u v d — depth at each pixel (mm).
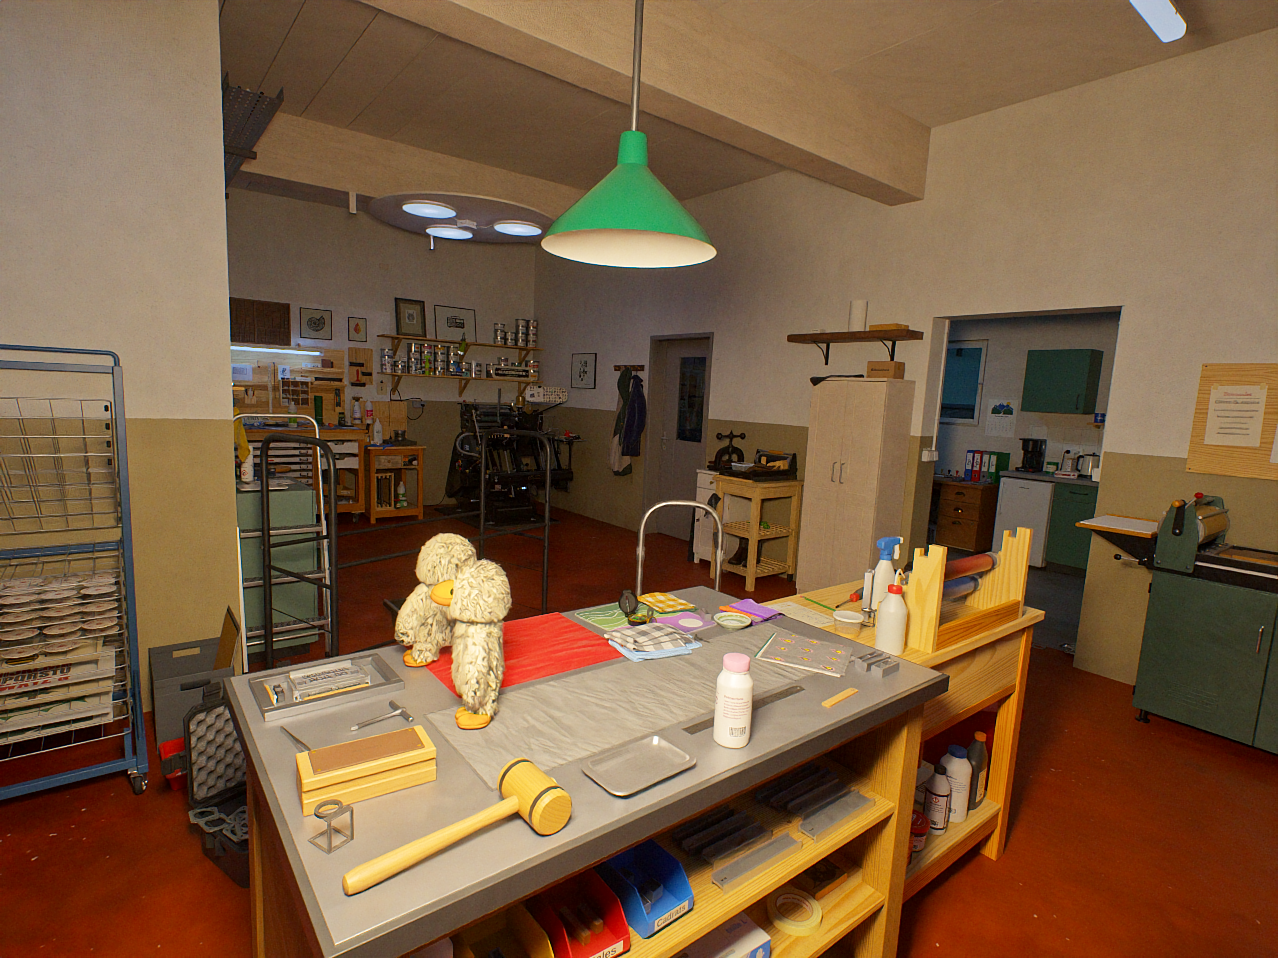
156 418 2797
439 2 2456
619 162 1234
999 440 7104
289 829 871
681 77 3130
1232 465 3327
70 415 2626
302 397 7007
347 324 7321
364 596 4617
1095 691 3610
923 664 1661
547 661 1445
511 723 1170
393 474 7107
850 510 4666
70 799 2301
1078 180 3804
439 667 1388
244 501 3327
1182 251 3453
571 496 8211
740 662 1112
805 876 1545
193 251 2797
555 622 1690
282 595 3495
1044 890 2086
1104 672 3819
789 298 5451
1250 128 3227
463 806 935
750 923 1348
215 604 3025
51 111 2475
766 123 3511
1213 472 3386
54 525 2641
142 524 2817
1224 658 2986
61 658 2129
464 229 5684
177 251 2764
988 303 4224
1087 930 1933
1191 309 3435
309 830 870
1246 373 3270
